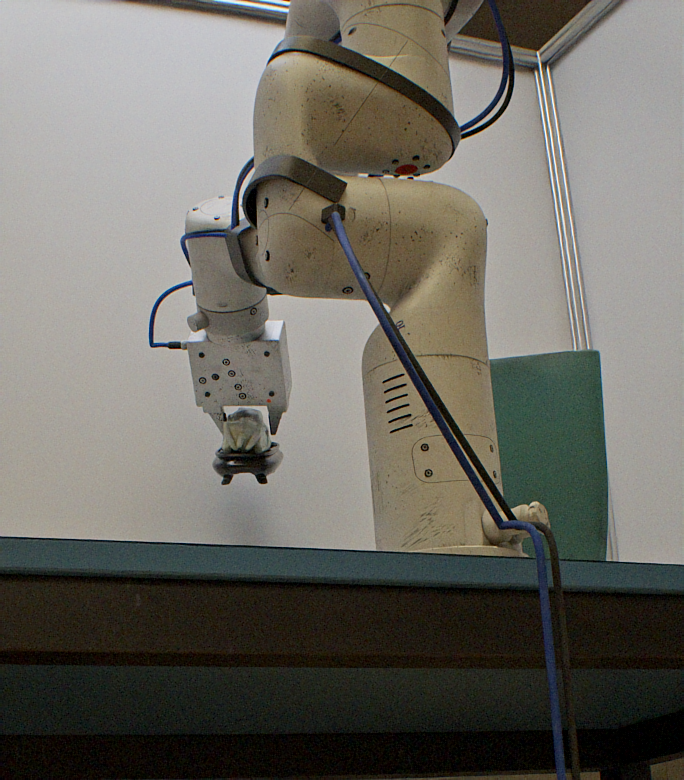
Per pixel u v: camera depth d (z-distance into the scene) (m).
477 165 2.073
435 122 1.175
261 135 1.161
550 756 1.847
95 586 0.958
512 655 1.069
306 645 1.007
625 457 1.985
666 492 1.904
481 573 1.060
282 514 1.837
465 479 1.105
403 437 1.115
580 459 1.464
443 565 1.049
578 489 1.461
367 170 1.199
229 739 1.688
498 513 1.033
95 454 1.758
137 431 1.785
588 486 1.459
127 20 1.902
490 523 1.087
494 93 2.116
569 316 2.072
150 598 0.971
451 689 1.495
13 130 1.803
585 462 1.462
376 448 1.133
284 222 1.126
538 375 1.480
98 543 0.954
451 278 1.137
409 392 1.118
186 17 1.939
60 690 1.351
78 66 1.858
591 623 1.100
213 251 1.574
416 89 1.166
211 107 1.922
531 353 2.036
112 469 1.763
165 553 0.971
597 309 2.046
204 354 1.677
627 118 1.977
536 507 1.073
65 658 0.964
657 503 1.921
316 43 1.157
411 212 1.141
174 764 1.657
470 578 1.056
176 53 1.920
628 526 1.977
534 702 1.622
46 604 0.943
